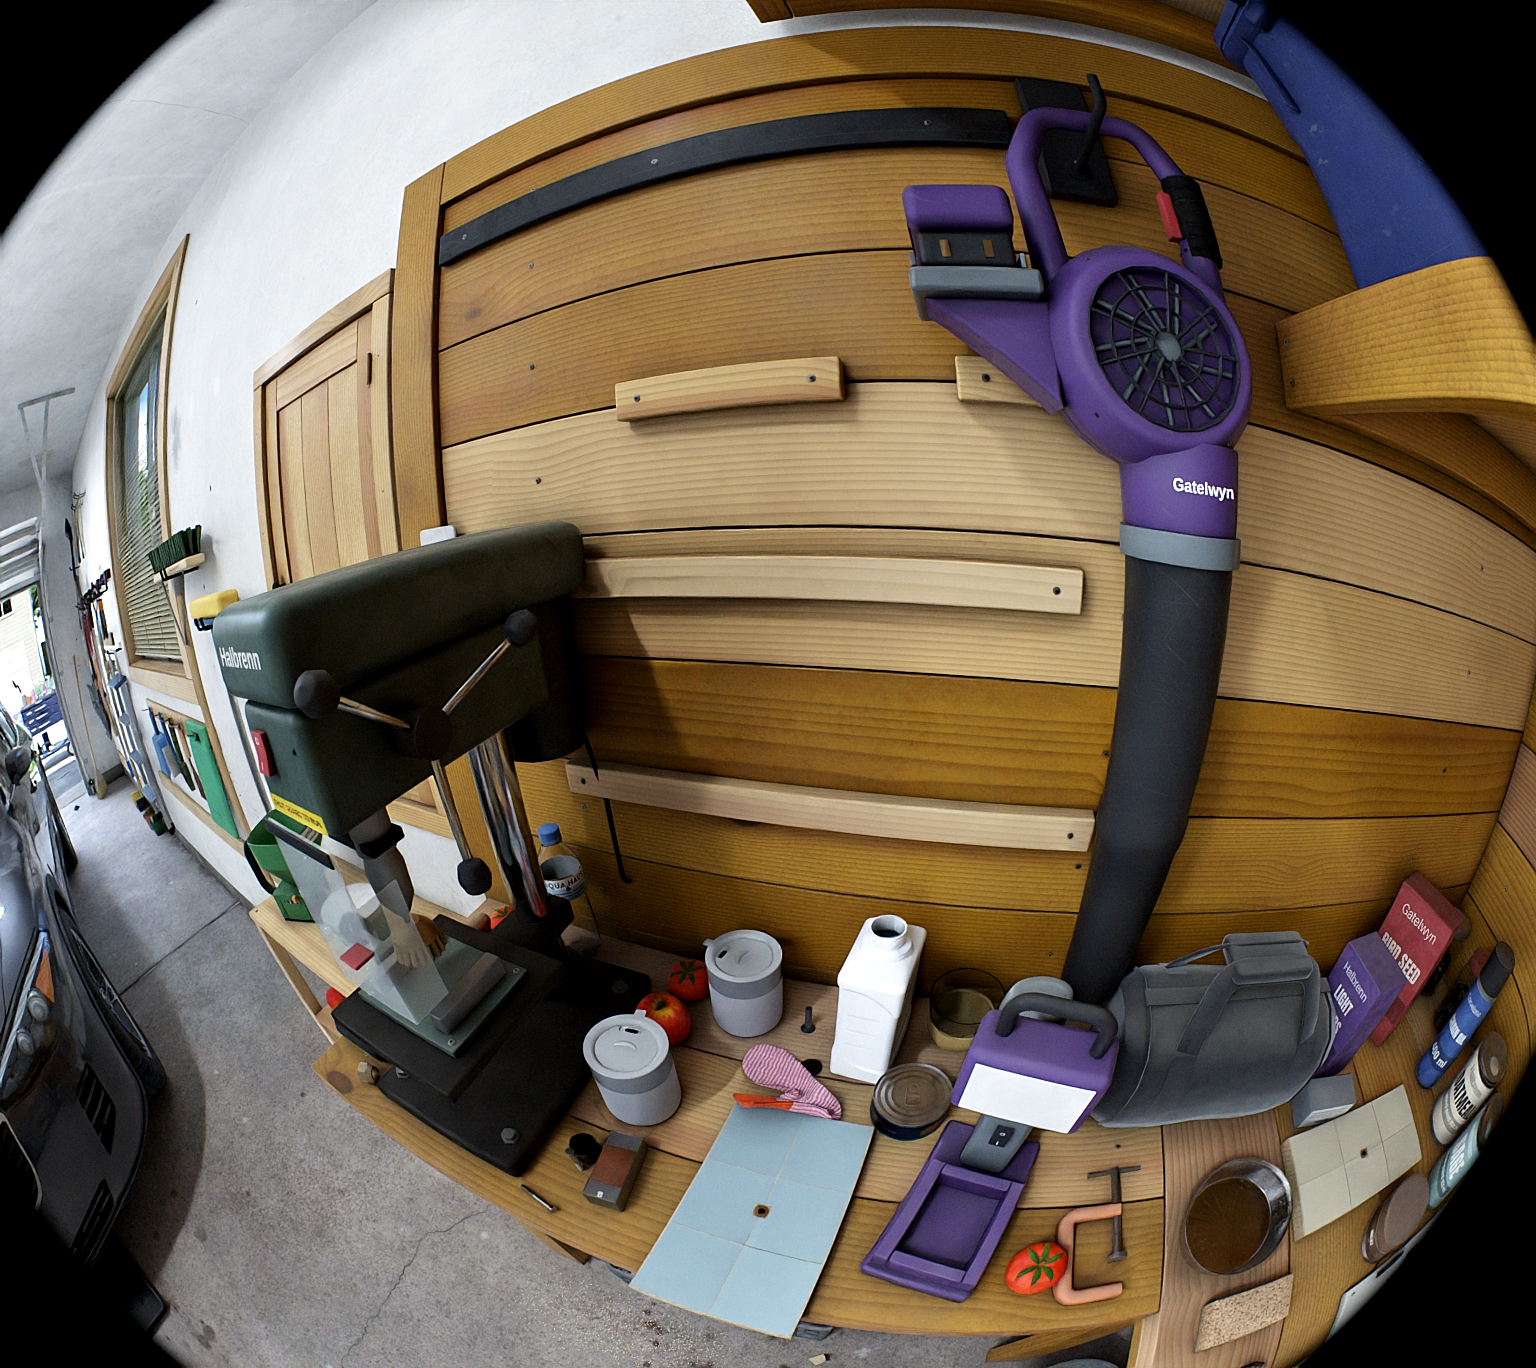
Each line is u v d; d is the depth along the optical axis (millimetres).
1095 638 475
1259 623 401
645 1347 631
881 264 418
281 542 858
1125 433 300
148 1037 1060
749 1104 498
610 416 558
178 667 1476
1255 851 464
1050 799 541
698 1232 371
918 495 491
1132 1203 310
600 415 561
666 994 641
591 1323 682
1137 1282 217
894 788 597
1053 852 558
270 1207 707
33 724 2973
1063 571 447
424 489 657
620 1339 647
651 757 686
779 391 476
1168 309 244
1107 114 254
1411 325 95
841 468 505
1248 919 487
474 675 428
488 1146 439
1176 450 285
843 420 488
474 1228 892
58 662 2424
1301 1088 283
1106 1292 217
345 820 347
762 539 554
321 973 799
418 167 510
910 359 447
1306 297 249
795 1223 377
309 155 538
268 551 867
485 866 422
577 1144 469
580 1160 450
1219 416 266
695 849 714
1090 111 261
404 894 443
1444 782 306
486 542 463
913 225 291
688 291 483
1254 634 406
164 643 1530
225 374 805
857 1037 531
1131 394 288
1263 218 231
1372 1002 266
